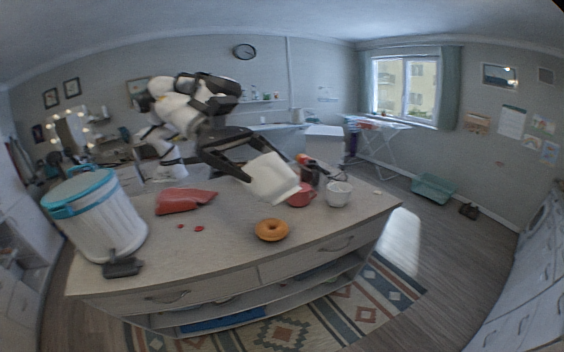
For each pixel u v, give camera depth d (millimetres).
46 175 1559
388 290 1050
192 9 1021
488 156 1424
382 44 1985
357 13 1164
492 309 515
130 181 1899
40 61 751
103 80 1473
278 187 299
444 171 2080
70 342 461
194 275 429
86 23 605
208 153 299
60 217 296
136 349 624
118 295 361
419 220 1715
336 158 1941
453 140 1815
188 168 1217
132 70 1576
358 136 3392
